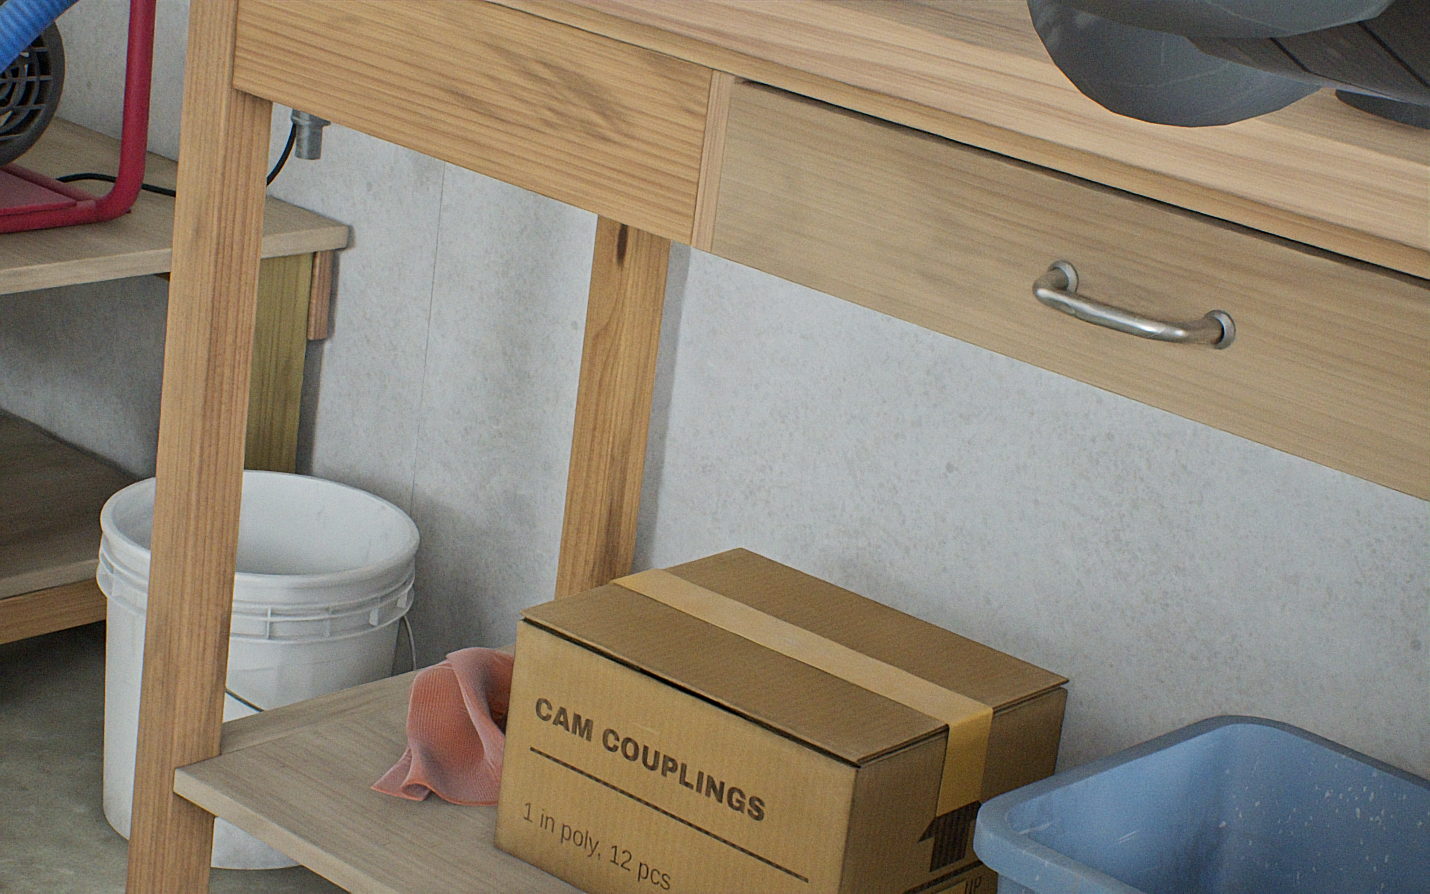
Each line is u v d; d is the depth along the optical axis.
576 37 1.936
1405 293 1.573
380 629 2.614
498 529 2.792
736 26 1.801
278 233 2.791
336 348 2.903
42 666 2.967
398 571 2.617
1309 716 2.253
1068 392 2.352
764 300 2.541
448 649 2.860
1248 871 2.118
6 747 2.789
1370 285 1.585
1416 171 1.525
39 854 2.601
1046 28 0.130
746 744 2.076
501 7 1.977
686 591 2.262
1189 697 2.320
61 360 3.188
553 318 2.707
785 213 1.837
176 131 3.012
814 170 1.817
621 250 2.528
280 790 2.295
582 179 1.951
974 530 2.431
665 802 2.132
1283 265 1.617
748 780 2.080
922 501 2.462
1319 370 1.612
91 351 3.153
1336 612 2.225
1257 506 2.256
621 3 1.859
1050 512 2.380
